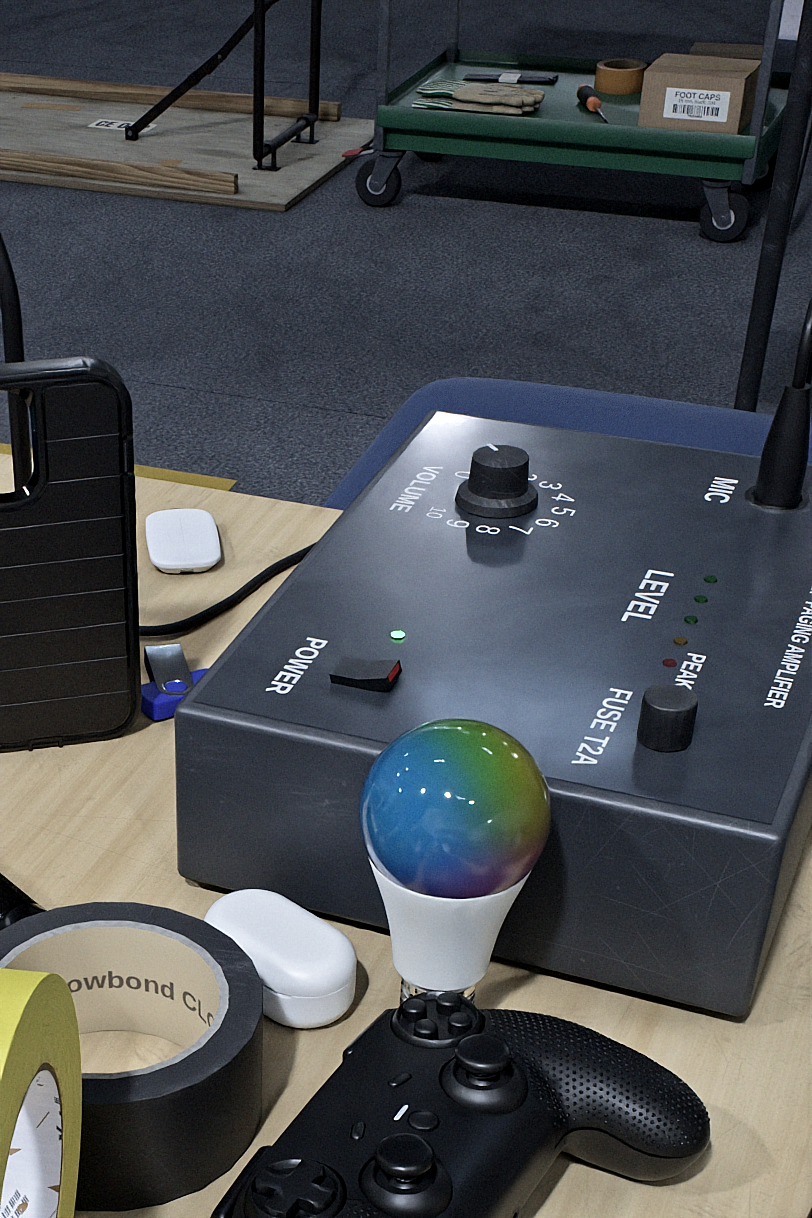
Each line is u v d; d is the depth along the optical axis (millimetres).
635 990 674
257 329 3546
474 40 5227
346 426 3174
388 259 3827
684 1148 587
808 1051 657
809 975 689
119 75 5077
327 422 3190
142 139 4519
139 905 659
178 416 3235
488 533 793
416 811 589
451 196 4136
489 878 595
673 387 3250
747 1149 620
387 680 690
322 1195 543
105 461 754
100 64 5179
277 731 679
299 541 983
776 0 3486
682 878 638
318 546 790
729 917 639
